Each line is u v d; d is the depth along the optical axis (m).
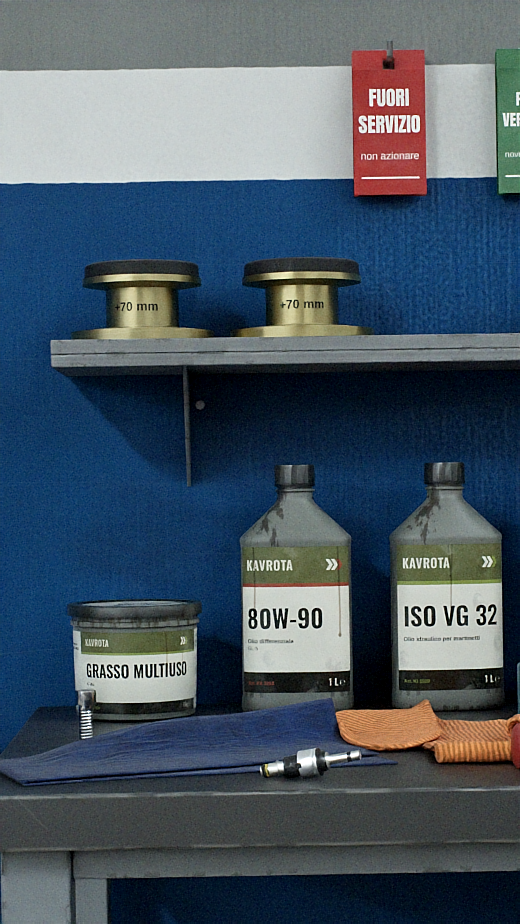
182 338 1.934
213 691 2.102
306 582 1.975
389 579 2.105
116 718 1.928
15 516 2.100
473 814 1.505
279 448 2.104
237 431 2.104
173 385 2.103
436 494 1.993
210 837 1.501
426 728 1.764
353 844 1.504
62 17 2.104
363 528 2.105
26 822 1.499
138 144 2.104
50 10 2.104
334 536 1.977
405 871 1.549
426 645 1.975
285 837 1.502
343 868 1.548
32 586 2.099
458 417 2.108
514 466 2.108
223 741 1.687
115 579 2.101
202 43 2.106
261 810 1.502
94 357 1.932
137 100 2.105
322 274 1.968
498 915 2.105
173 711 1.938
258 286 2.015
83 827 1.500
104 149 2.104
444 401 2.108
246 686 1.986
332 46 2.108
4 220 2.101
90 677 1.940
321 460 2.105
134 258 2.103
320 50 2.108
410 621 1.977
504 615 2.107
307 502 1.990
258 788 1.513
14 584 2.099
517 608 2.107
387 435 2.106
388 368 2.045
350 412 2.106
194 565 2.102
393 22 2.109
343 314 2.107
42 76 2.103
